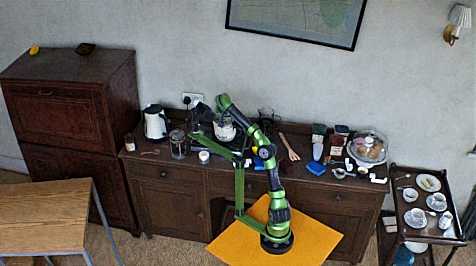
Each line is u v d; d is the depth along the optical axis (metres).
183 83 2.568
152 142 2.465
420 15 2.144
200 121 2.705
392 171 2.726
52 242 1.649
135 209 2.699
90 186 1.976
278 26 2.260
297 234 2.065
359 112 2.606
